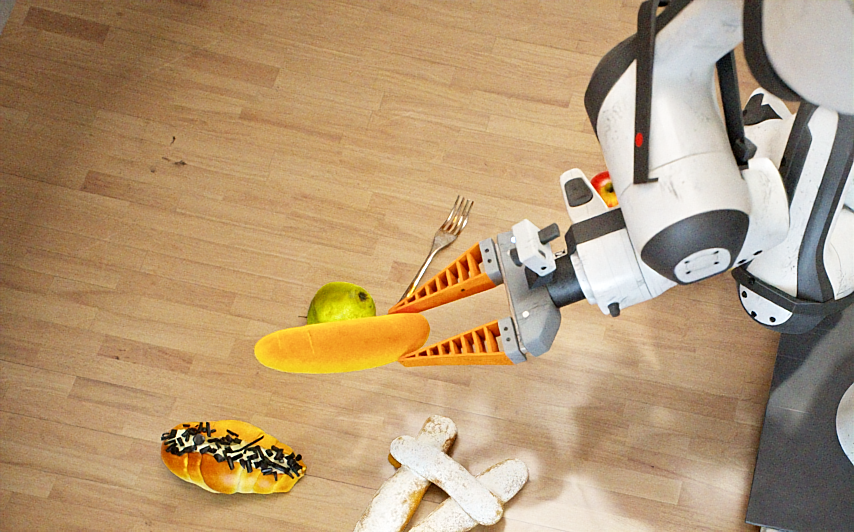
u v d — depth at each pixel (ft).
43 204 4.004
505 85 4.195
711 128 2.455
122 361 3.790
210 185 4.038
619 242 2.745
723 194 2.421
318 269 3.918
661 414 3.715
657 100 2.429
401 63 4.229
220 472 3.472
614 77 2.462
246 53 4.239
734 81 2.480
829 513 3.429
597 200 2.833
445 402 3.734
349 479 3.636
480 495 3.446
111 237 3.960
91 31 4.263
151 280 3.900
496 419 3.711
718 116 2.499
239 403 3.735
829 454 3.499
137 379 3.766
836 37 1.766
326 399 3.739
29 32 4.257
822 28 1.779
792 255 2.933
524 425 3.703
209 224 3.981
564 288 2.860
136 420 3.713
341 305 3.612
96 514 3.597
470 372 3.774
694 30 2.230
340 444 3.680
